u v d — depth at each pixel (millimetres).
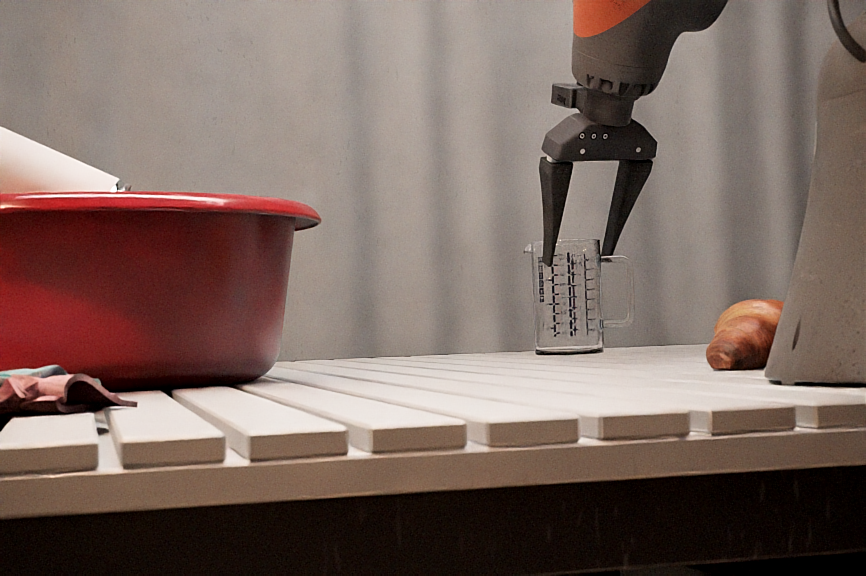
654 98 2067
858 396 698
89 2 1884
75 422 719
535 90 2020
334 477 616
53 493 590
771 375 843
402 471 622
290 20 1946
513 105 2010
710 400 708
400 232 1973
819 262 820
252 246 1124
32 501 588
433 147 1980
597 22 1552
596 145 1627
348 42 1957
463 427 629
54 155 1066
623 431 645
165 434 609
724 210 2067
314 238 1935
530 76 2019
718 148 2068
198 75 1913
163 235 1061
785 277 2090
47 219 1032
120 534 605
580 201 2019
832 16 835
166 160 1900
